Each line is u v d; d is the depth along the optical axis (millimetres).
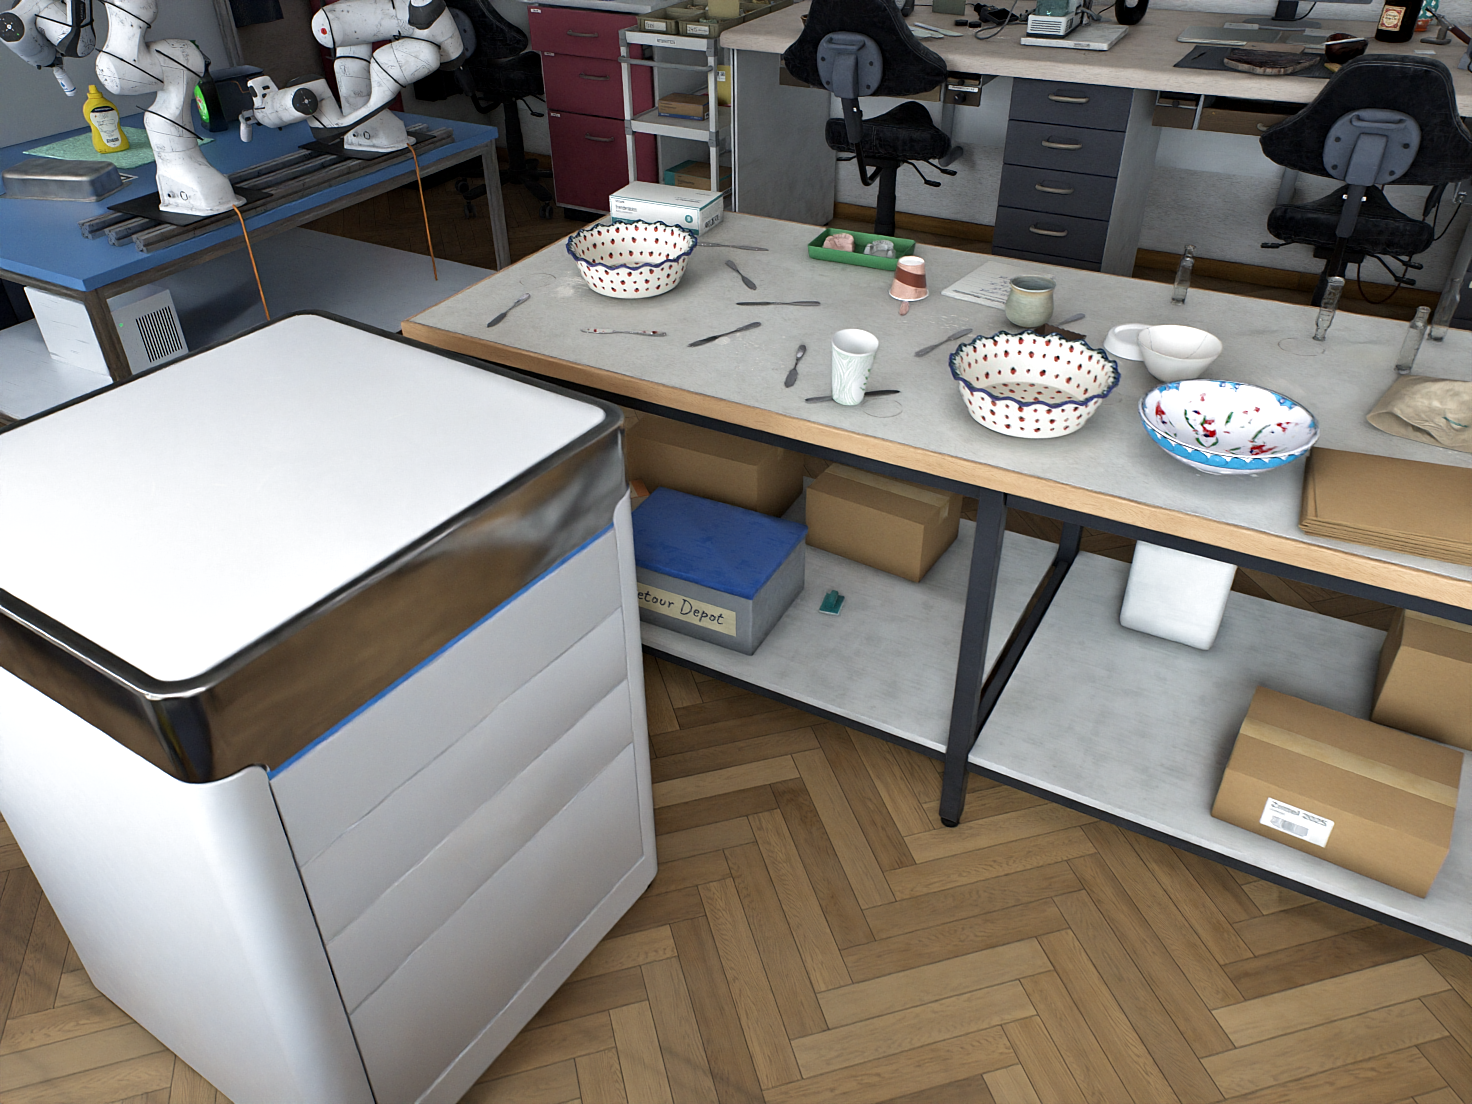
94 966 1916
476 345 2184
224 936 1403
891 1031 1929
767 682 2342
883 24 3543
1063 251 3898
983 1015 1951
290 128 3874
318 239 4480
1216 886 2166
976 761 2164
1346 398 1928
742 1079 1864
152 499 1453
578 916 1959
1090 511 1715
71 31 3033
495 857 1689
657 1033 1932
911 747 2236
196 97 3815
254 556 1346
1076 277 2389
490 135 3849
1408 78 3025
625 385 2047
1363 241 3468
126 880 1534
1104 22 4084
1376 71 3049
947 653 2409
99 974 1924
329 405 1658
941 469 1807
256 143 3727
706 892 2167
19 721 1448
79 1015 1985
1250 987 1992
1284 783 1936
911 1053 1897
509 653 1561
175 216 3000
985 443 1825
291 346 1827
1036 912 2121
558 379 2203
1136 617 2434
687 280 2412
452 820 1573
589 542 1645
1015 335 1962
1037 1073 1867
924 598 2567
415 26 3190
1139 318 2213
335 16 3276
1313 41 3682
